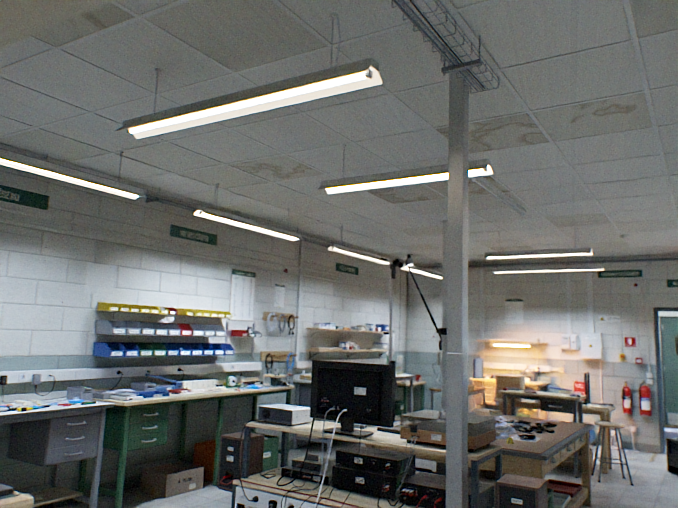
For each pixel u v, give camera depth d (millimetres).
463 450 2711
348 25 2612
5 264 4649
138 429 4964
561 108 3452
